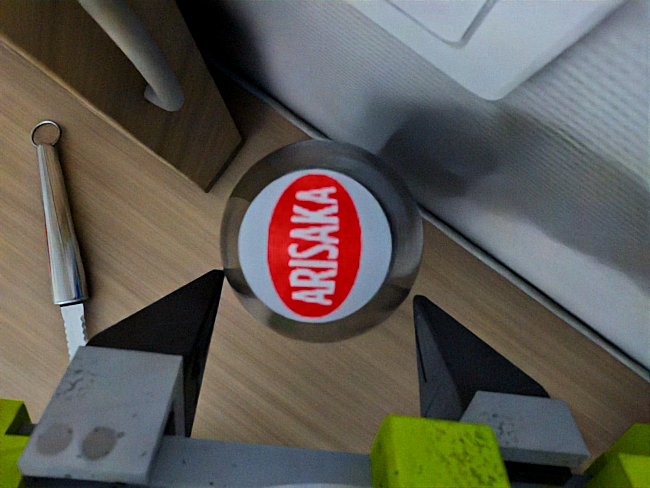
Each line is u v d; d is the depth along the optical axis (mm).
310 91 236
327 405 320
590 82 89
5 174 319
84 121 317
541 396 129
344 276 97
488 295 317
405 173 263
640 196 115
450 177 211
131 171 318
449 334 153
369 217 96
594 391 317
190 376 123
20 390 322
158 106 164
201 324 136
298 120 312
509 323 317
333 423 320
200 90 203
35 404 322
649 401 317
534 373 318
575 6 61
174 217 318
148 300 319
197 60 184
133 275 319
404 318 318
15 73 317
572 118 104
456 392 127
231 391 320
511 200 183
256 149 316
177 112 198
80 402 96
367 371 319
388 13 95
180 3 248
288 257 97
